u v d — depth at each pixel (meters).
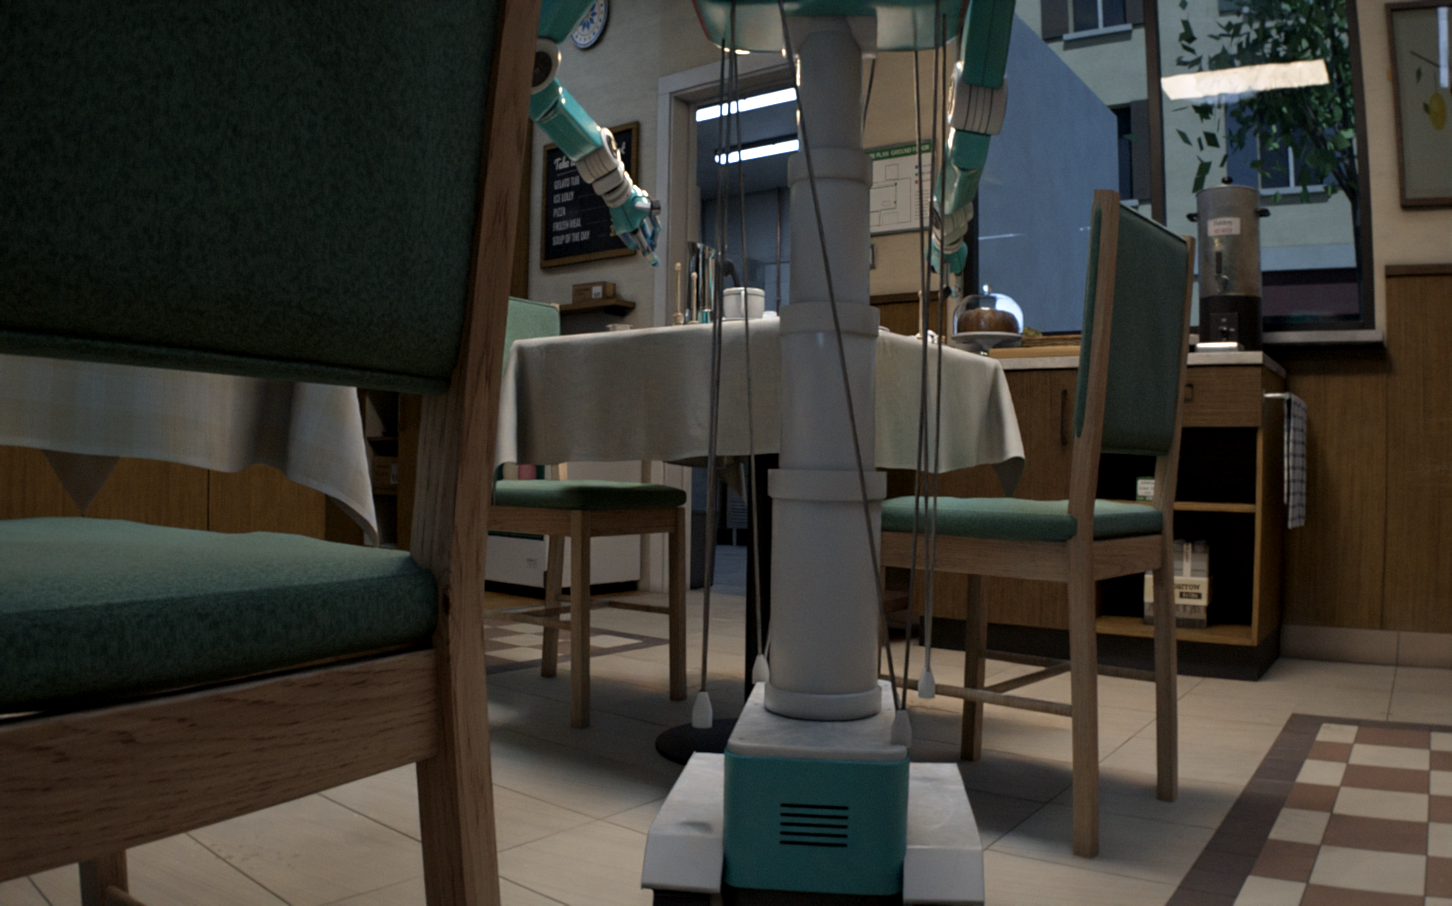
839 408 1.467
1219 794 1.979
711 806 1.476
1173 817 1.859
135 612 0.441
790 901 1.319
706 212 9.530
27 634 0.388
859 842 1.300
